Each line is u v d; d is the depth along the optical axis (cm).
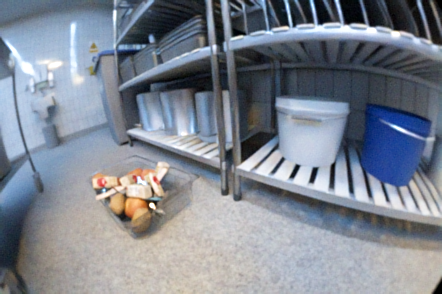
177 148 72.6
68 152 137.9
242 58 63.9
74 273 23.1
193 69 84.7
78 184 72.0
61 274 20.6
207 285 27.0
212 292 25.1
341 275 20.0
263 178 45.0
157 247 38.2
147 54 69.3
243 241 38.9
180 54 54.5
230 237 40.9
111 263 30.6
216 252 36.3
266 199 54.9
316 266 25.5
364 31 14.9
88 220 46.0
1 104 85.4
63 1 107.7
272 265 29.8
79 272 24.2
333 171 63.5
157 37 107.7
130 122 138.6
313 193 34.7
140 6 64.7
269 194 57.4
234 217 48.6
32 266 16.3
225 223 46.5
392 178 23.6
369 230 27.5
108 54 103.8
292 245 34.1
